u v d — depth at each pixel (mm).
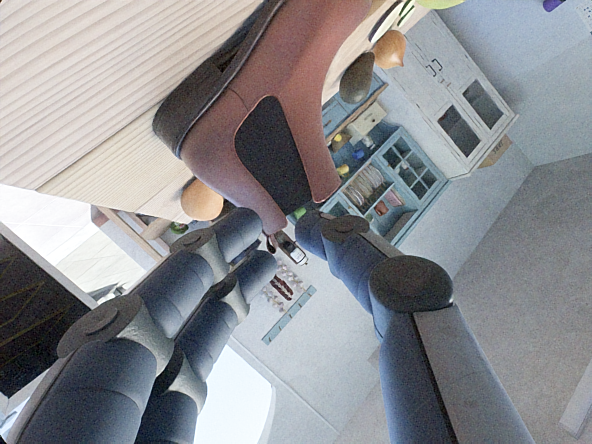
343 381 2412
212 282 74
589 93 2408
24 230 1511
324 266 2455
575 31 2185
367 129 2366
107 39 136
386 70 2198
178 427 51
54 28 115
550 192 2723
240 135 216
